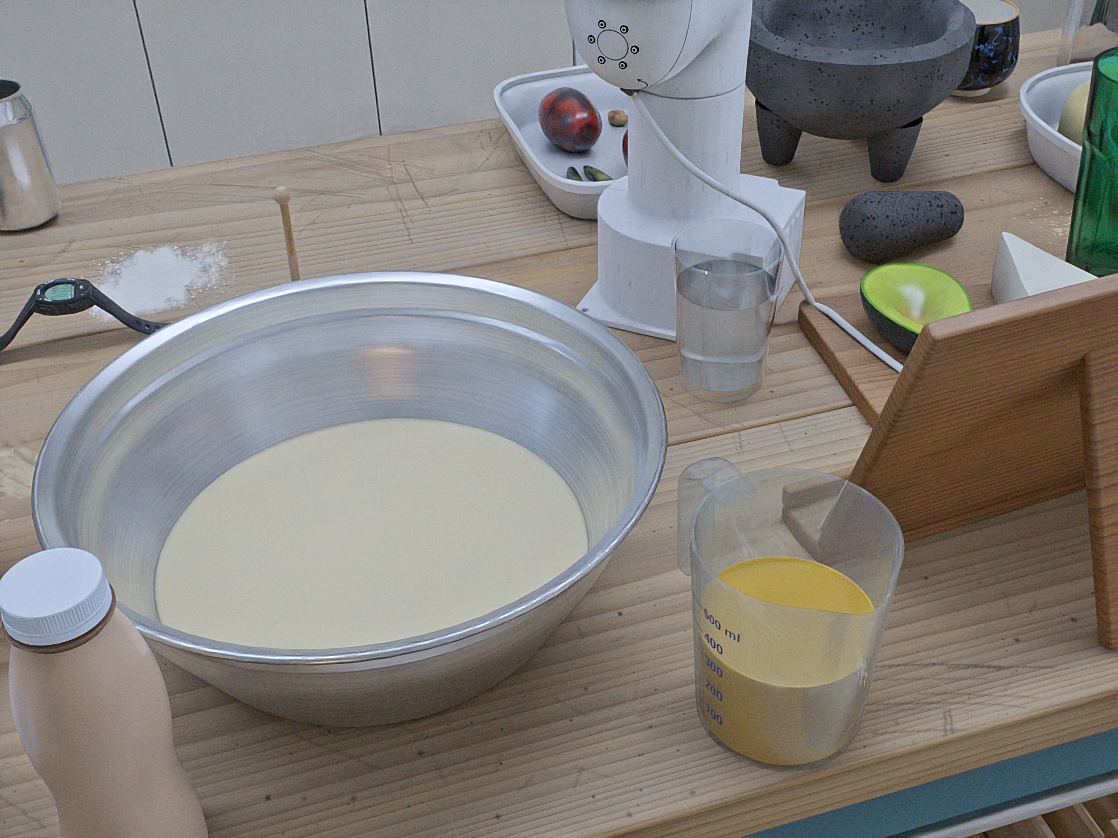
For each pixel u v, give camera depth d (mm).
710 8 795
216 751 673
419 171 1189
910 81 1054
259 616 707
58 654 519
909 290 927
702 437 872
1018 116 1248
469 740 674
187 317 788
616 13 755
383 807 643
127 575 707
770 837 781
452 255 1068
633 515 635
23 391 931
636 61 774
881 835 817
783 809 661
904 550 779
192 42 2691
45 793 656
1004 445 722
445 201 1142
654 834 639
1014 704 685
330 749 672
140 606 696
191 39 2687
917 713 682
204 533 761
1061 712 687
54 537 636
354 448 821
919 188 1139
